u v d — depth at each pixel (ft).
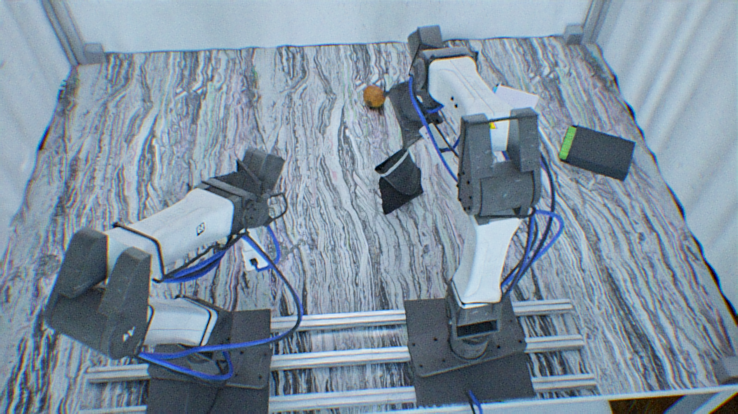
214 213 2.581
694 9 3.839
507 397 3.209
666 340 3.518
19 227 3.971
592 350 3.474
